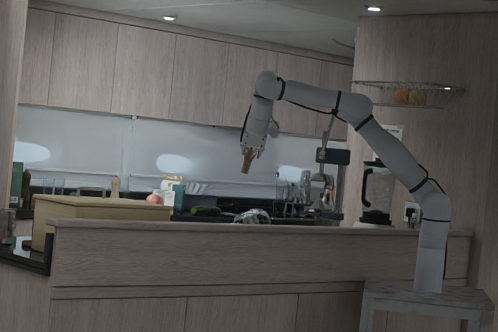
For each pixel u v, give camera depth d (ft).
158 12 17.269
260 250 11.017
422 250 10.983
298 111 20.709
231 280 10.799
